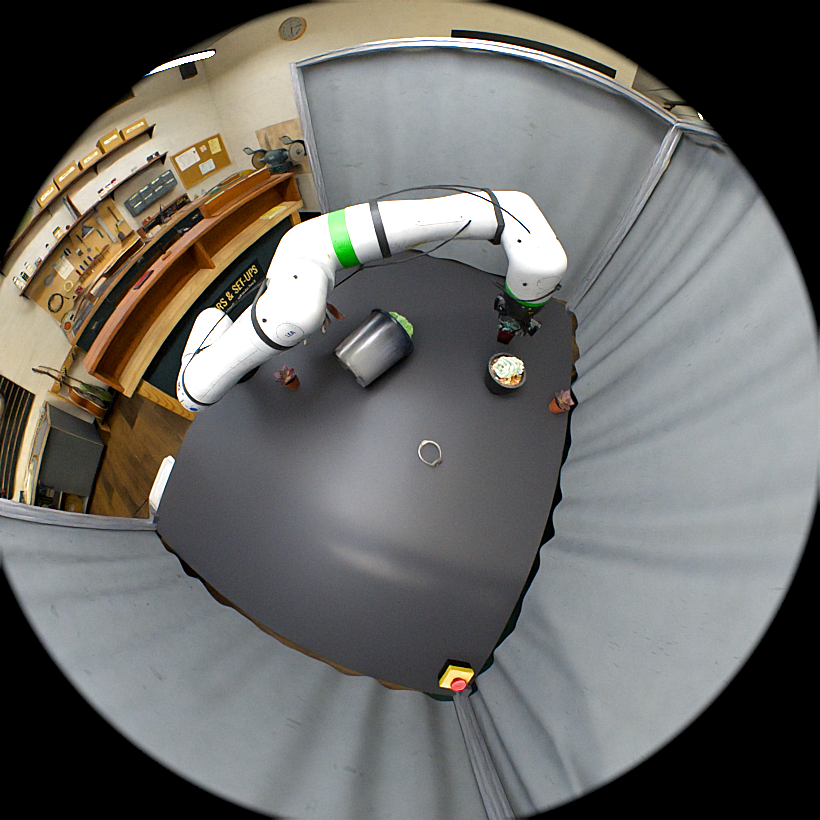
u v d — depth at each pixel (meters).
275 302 0.293
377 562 0.535
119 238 0.942
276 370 0.724
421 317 0.786
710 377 0.182
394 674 0.413
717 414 0.158
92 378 1.267
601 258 0.545
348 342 0.591
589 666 0.182
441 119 0.365
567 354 0.740
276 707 0.211
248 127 1.116
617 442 0.412
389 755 0.158
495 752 0.146
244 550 0.533
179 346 0.810
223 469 0.613
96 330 0.960
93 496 1.169
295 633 0.453
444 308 0.802
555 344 0.754
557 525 0.531
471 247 0.813
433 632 0.463
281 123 1.130
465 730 0.231
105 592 0.181
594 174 0.335
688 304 0.228
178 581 0.419
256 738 0.112
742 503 0.084
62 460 0.785
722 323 0.146
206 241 0.733
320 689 0.314
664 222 0.249
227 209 0.660
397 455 0.629
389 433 0.649
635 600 0.193
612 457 0.402
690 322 0.231
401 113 0.374
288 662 0.371
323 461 0.624
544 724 0.140
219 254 0.815
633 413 0.386
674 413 0.261
